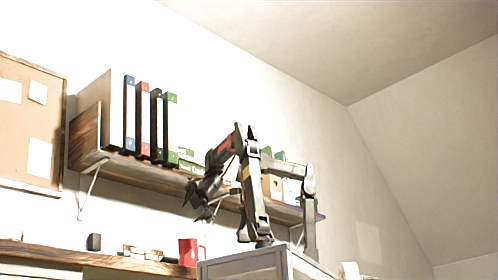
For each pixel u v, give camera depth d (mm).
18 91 2590
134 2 3252
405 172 4793
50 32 2801
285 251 1805
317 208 4088
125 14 3181
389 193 4913
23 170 2519
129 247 2782
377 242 4579
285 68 4125
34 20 2753
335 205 4266
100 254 1975
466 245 4892
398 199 4954
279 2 3464
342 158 4493
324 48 3938
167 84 3289
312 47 3916
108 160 2636
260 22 3623
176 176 2869
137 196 2948
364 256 4391
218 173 2388
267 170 2688
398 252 4786
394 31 3829
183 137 3283
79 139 2655
